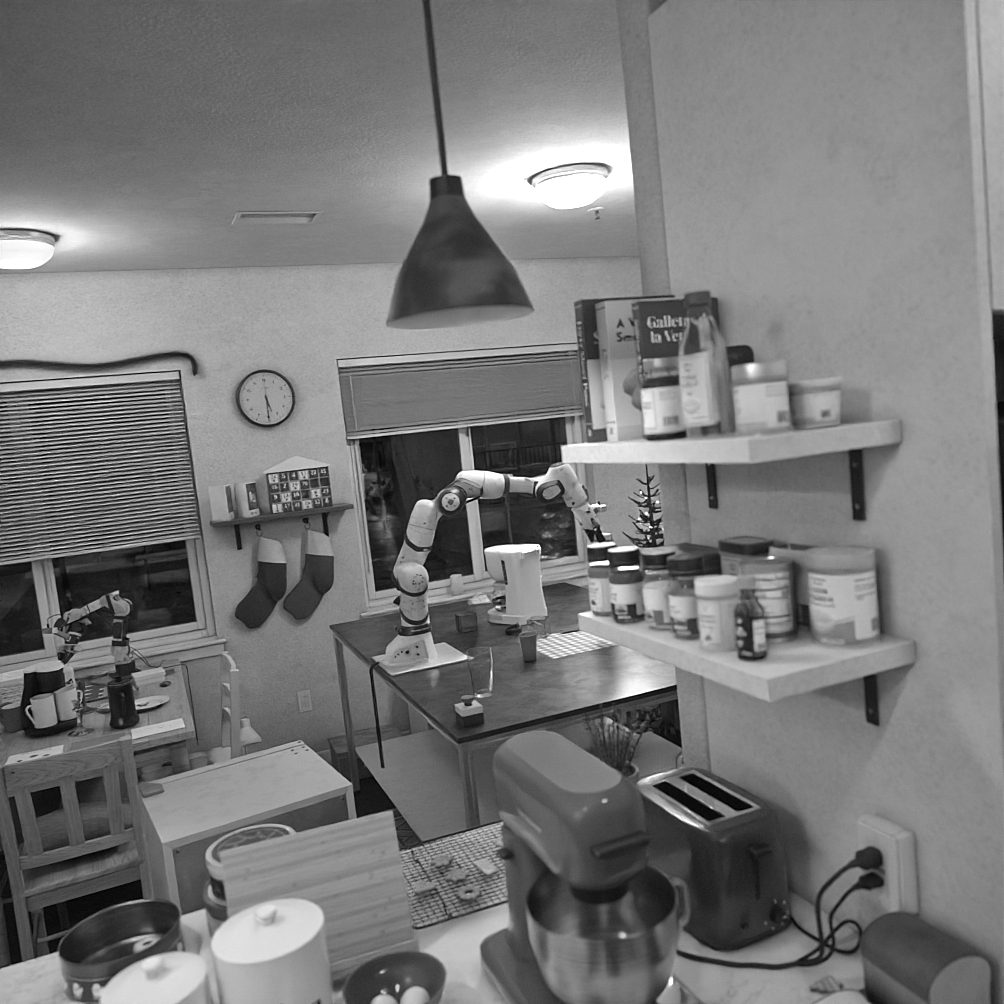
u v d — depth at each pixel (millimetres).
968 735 1122
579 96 2590
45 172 2761
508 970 1290
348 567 4790
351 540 4789
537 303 5151
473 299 1180
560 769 1213
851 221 1186
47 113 2308
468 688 3012
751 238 1373
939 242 1065
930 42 1040
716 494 1541
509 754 1299
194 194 3158
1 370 4105
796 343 1313
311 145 2770
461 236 1214
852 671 1139
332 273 4679
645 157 1606
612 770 1191
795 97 1249
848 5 1143
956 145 1027
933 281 1080
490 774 3849
